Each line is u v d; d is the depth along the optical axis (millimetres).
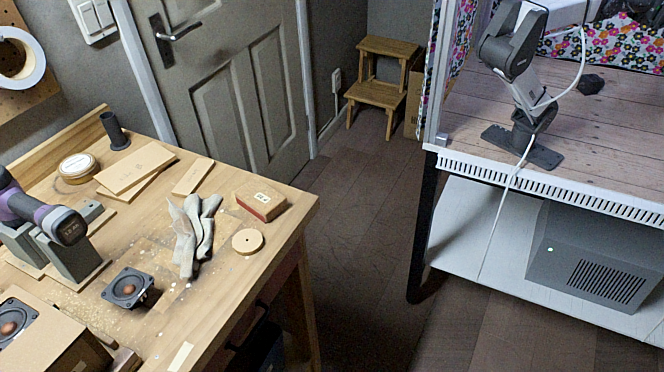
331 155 2404
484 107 1279
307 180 2268
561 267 1399
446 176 2241
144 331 730
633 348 1555
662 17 961
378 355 1581
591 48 1395
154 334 725
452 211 1754
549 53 1463
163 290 786
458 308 1700
